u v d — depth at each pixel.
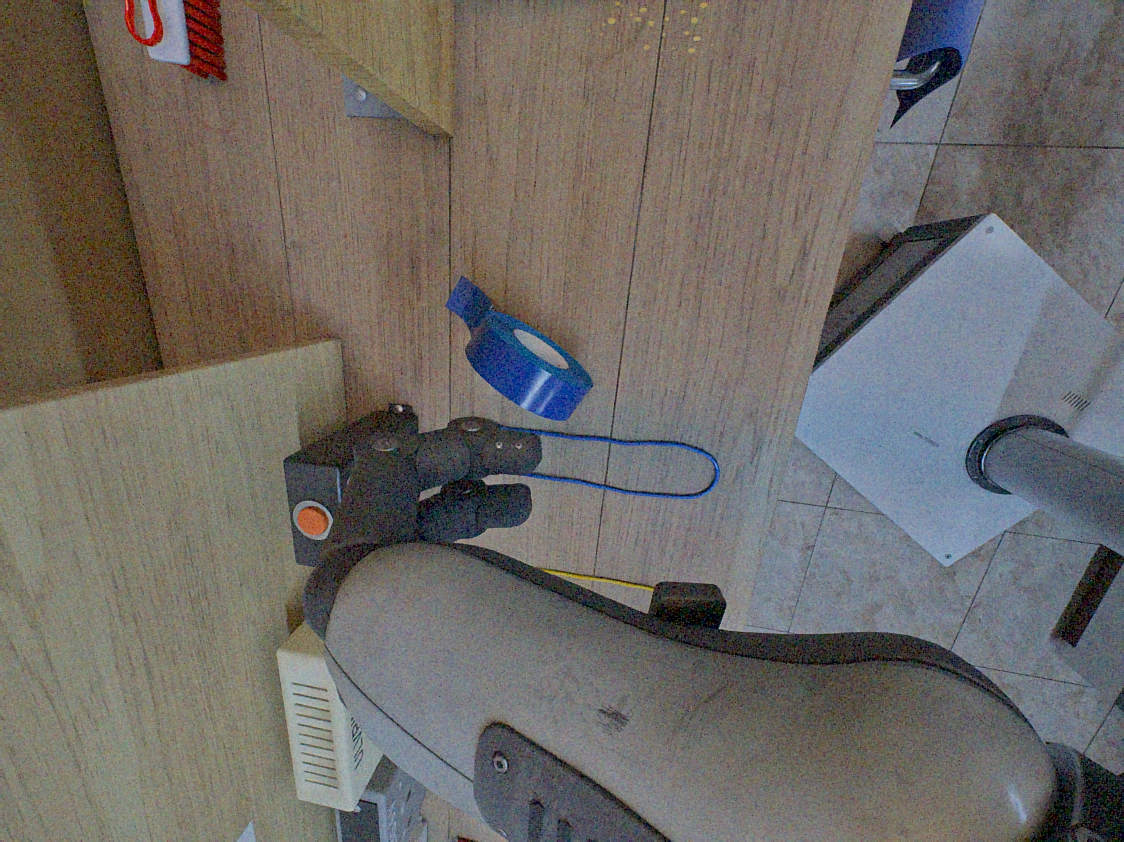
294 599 0.409
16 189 0.353
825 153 0.325
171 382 0.273
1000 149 0.971
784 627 1.410
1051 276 0.777
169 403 0.273
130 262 0.436
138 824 0.290
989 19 0.913
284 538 0.386
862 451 0.915
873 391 0.877
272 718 0.401
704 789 0.066
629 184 0.351
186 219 0.418
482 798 0.083
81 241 0.396
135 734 0.280
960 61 0.357
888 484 0.927
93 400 0.234
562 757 0.074
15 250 0.356
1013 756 0.057
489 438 0.186
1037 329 0.803
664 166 0.343
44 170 0.368
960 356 0.835
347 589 0.103
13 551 0.211
